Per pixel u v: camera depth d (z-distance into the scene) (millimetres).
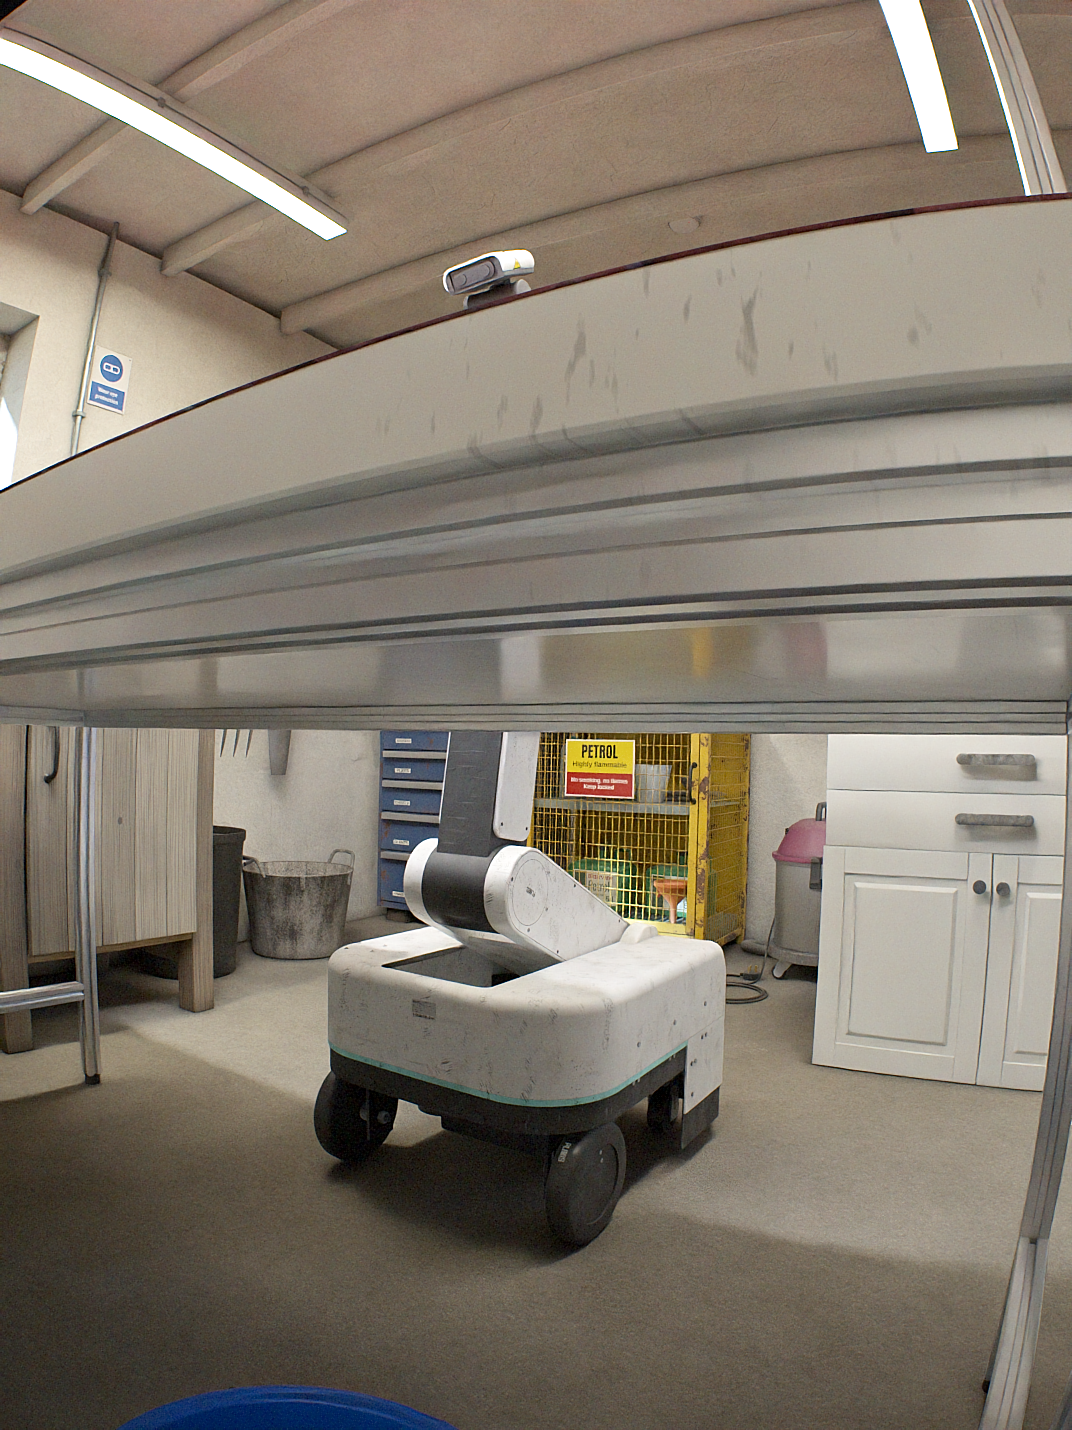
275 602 225
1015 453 135
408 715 1195
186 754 2157
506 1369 861
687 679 694
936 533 142
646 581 170
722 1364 867
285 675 741
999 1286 962
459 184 2424
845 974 1920
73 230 2344
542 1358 885
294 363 3280
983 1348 829
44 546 277
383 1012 1261
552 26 1729
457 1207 1265
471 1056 1174
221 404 228
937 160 2014
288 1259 1068
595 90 1860
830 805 1960
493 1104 1156
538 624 207
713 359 154
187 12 1557
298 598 220
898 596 151
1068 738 772
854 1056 1888
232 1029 2073
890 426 147
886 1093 1735
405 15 1675
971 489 146
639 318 162
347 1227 1177
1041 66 1599
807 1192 1309
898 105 1899
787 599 159
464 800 1336
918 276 134
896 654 492
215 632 237
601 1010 1171
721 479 163
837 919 1933
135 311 2606
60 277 2332
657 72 1778
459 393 184
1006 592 141
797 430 155
